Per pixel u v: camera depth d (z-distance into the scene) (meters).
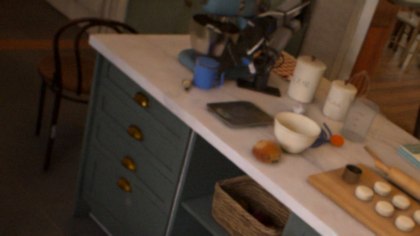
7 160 3.299
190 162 2.481
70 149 3.569
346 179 2.212
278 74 2.909
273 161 2.181
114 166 2.795
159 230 2.671
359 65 5.589
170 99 2.359
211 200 2.653
